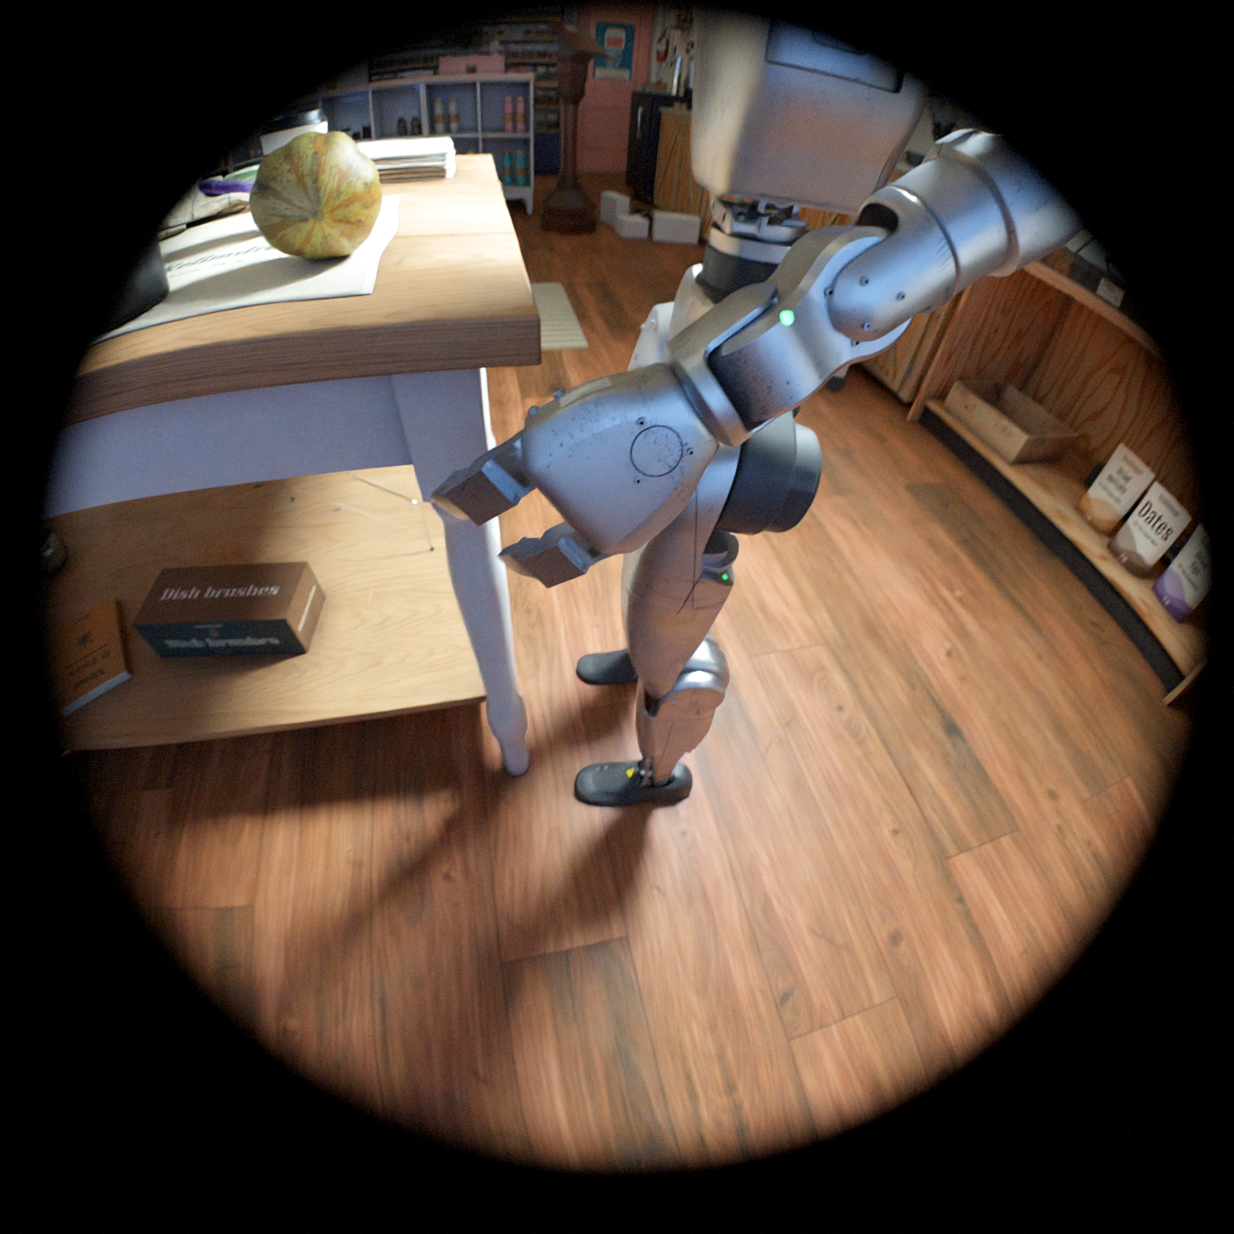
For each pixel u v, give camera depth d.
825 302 0.207
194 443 0.345
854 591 1.249
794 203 0.306
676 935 0.735
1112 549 1.286
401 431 0.384
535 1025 0.642
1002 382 1.749
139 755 0.827
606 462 0.237
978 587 1.295
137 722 0.674
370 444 0.385
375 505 1.035
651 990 0.683
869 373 2.153
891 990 0.688
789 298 0.205
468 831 0.816
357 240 0.336
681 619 0.478
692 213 3.509
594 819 0.846
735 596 1.209
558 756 0.915
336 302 0.293
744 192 0.303
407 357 0.289
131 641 0.766
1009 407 1.763
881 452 1.707
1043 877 0.802
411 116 3.303
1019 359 1.762
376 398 0.360
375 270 0.333
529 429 0.233
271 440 0.361
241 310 0.284
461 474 0.269
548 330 2.159
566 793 0.872
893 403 1.976
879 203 0.197
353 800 0.830
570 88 2.789
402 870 0.765
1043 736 1.001
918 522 1.460
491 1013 0.647
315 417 0.358
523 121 3.299
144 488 0.357
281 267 0.341
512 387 1.810
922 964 0.713
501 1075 0.595
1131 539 1.224
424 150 0.594
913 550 1.373
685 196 3.594
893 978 0.700
